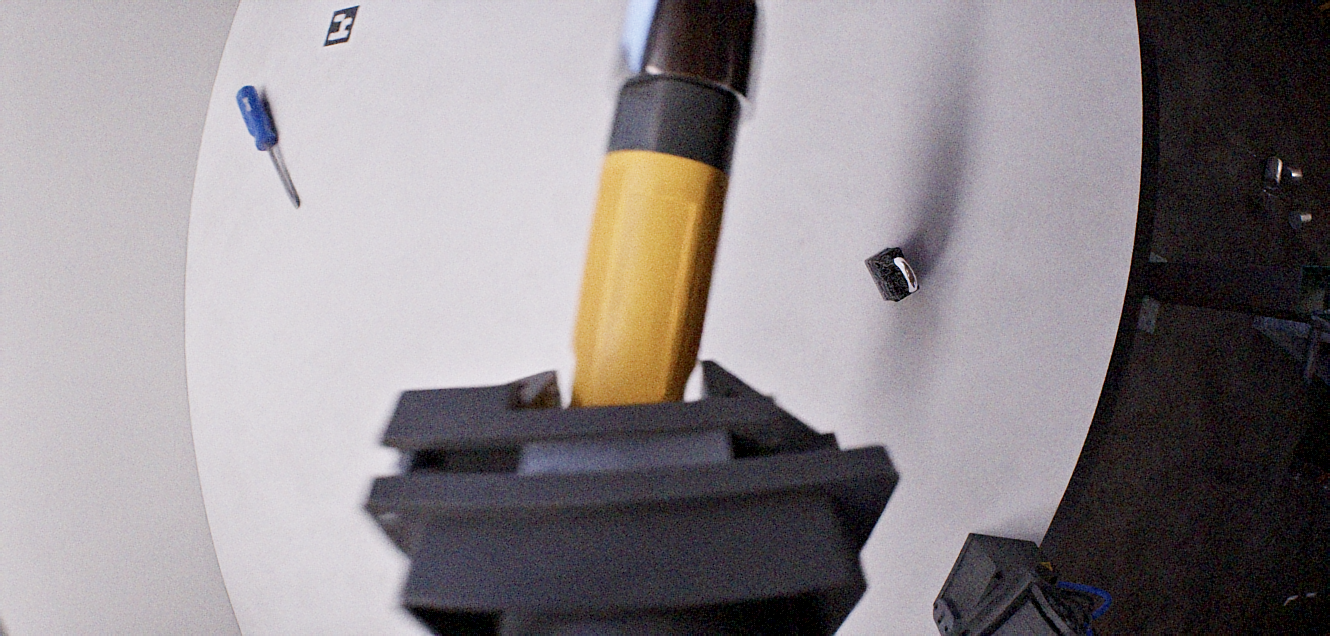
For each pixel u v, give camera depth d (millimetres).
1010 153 341
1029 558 346
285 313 515
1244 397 952
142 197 445
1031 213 345
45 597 248
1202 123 875
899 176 367
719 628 69
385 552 536
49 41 182
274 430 552
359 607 572
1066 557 1199
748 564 72
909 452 397
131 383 480
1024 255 352
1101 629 1188
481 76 422
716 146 126
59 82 228
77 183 317
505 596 68
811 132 376
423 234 457
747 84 123
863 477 80
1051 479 371
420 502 78
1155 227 1001
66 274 331
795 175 384
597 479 83
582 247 427
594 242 133
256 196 505
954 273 369
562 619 69
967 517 393
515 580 70
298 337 515
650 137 122
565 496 80
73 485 353
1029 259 352
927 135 356
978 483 387
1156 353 1053
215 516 644
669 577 71
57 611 265
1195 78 848
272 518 589
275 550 603
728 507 81
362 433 511
